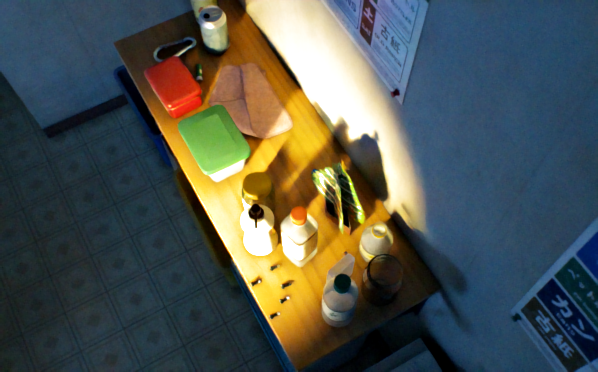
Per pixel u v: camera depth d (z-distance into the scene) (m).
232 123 1.393
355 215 1.322
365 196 1.406
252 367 2.035
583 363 0.922
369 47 1.076
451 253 1.180
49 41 2.076
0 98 2.538
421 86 0.976
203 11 1.507
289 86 1.548
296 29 1.374
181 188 2.071
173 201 2.316
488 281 1.090
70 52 2.160
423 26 0.886
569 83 0.671
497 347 1.192
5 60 2.047
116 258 2.214
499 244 0.988
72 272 2.191
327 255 1.341
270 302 1.295
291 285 1.311
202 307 2.129
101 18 2.109
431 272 1.325
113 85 2.401
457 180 1.016
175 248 2.230
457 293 1.247
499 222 0.955
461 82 0.865
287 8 1.363
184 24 1.643
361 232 1.365
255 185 1.302
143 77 1.564
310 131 1.487
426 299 1.425
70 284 2.171
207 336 2.083
